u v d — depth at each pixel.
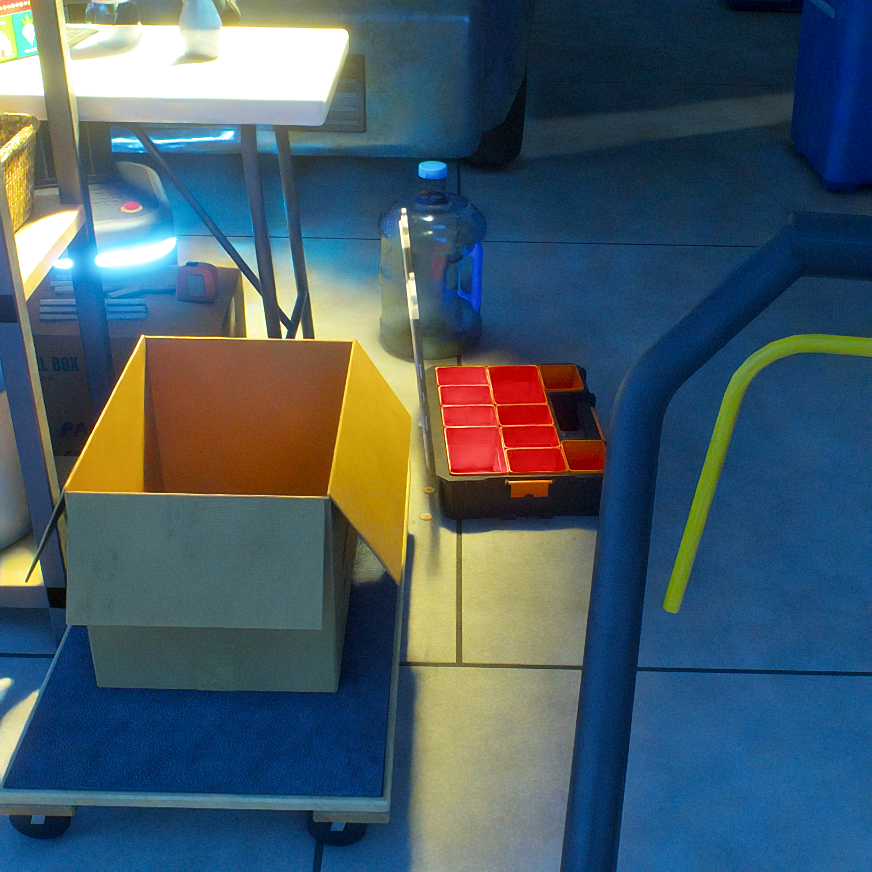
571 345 2.710
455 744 1.649
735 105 4.443
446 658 1.799
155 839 1.501
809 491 2.207
